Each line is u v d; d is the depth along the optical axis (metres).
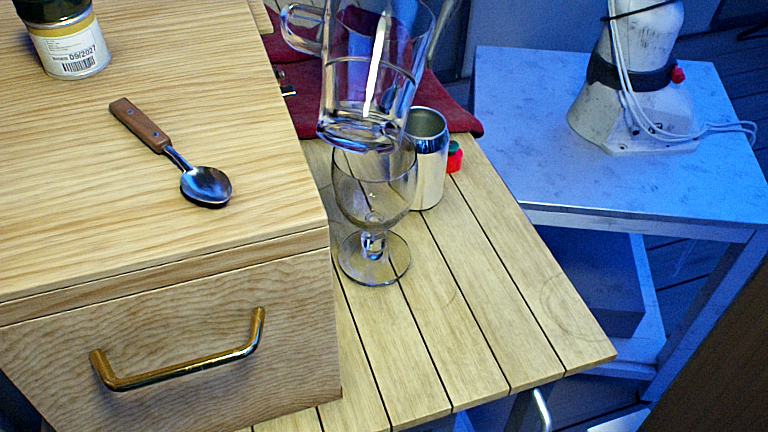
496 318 0.636
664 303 1.551
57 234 0.376
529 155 1.021
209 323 0.427
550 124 1.078
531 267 0.682
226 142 0.437
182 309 0.407
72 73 0.482
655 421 0.490
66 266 0.359
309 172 0.418
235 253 0.385
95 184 0.406
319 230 0.396
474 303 0.648
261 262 0.400
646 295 1.382
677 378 0.456
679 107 0.996
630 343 1.296
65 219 0.384
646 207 0.943
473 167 0.793
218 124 0.451
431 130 0.720
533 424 0.768
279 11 1.058
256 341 0.414
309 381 0.529
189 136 0.441
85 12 0.464
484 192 0.762
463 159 0.803
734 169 1.005
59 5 0.443
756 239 0.950
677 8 0.902
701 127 1.079
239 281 0.406
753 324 0.369
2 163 0.419
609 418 1.340
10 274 0.355
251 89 0.481
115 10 0.561
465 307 0.644
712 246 1.683
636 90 0.967
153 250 0.368
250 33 0.537
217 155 0.428
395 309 0.641
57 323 0.378
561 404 1.360
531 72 1.187
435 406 0.568
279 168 0.420
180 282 0.390
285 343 0.476
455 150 0.767
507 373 0.593
